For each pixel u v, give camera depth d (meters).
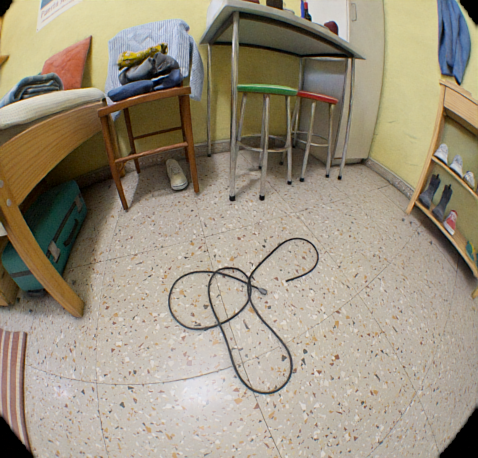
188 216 0.699
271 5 0.372
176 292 0.449
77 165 0.854
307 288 0.456
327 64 0.820
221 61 0.883
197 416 0.218
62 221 0.467
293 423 0.200
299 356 0.318
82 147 0.815
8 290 0.209
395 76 0.663
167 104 0.932
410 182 0.832
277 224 0.663
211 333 0.370
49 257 0.351
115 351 0.295
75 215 0.577
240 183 0.897
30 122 0.184
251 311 0.415
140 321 0.372
